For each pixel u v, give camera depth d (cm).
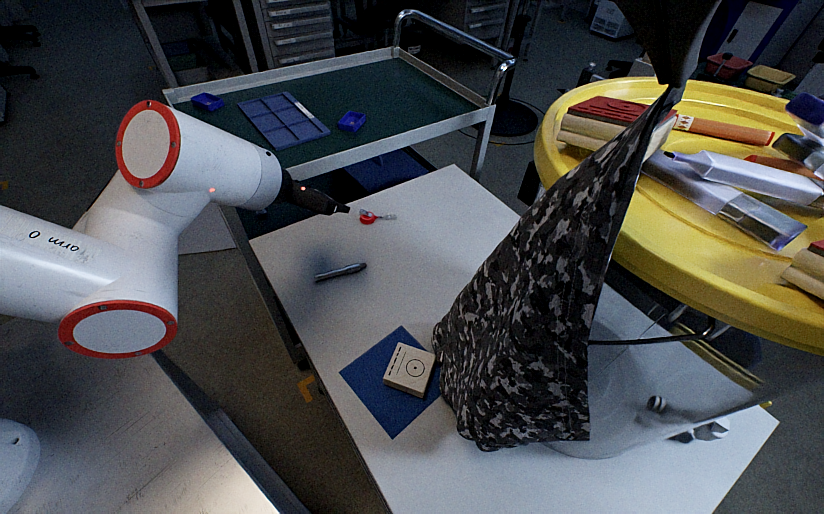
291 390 128.3
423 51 351.1
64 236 27.6
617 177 19.9
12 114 243.8
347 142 85.4
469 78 313.2
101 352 31.1
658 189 26.9
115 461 46.8
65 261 26.9
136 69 298.2
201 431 49.5
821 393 135.6
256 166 39.7
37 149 218.4
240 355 136.3
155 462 46.9
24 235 25.4
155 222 35.7
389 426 50.4
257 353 137.1
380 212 80.0
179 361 133.8
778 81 114.7
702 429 48.2
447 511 44.2
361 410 51.7
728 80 125.3
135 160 32.6
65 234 27.9
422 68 114.5
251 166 39.0
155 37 183.7
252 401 125.3
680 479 47.5
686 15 12.6
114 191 34.4
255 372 132.2
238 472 46.5
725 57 85.9
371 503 107.2
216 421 106.3
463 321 42.7
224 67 259.8
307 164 75.0
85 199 190.5
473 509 44.4
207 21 264.8
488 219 80.0
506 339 30.6
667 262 20.4
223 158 35.5
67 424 49.4
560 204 24.4
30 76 278.3
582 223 22.5
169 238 36.5
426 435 49.9
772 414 129.6
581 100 35.4
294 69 108.1
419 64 115.0
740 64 127.3
